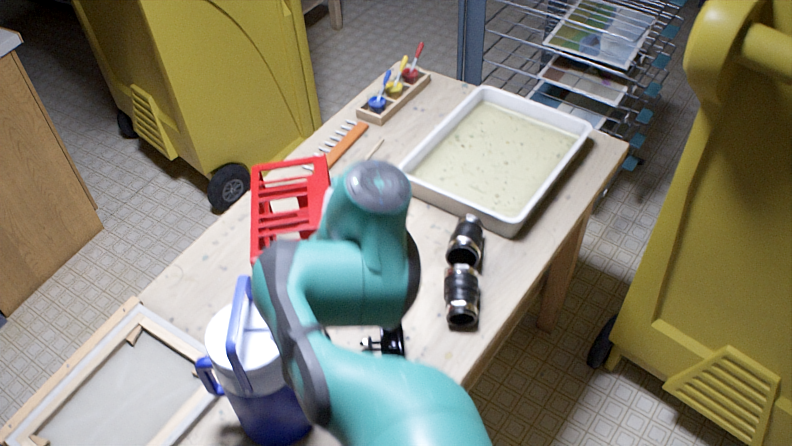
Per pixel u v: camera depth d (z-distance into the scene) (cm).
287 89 233.9
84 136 296.3
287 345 57.8
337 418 53.2
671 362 169.3
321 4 337.2
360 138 155.9
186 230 253.0
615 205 237.2
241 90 222.2
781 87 98.1
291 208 145.4
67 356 227.3
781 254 122.0
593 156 145.2
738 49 88.8
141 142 287.3
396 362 53.2
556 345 208.0
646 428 189.7
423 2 328.1
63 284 246.0
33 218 227.8
